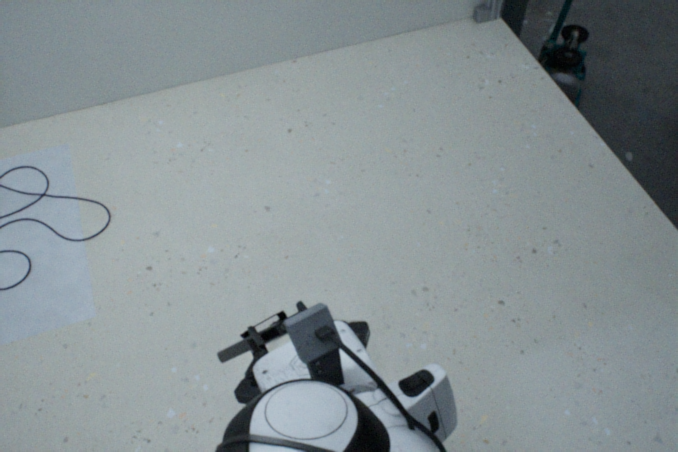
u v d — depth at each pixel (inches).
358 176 48.30
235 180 48.09
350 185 47.79
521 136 50.71
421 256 44.05
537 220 45.85
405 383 21.47
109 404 37.93
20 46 46.95
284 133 50.95
